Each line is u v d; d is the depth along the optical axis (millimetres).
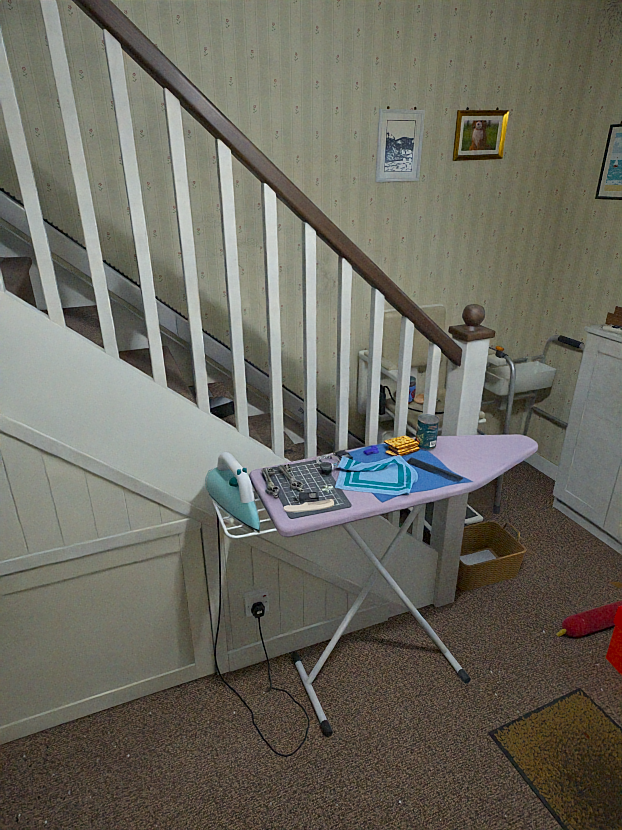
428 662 2042
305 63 2138
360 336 2708
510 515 2868
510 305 2973
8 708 1744
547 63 2502
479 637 2146
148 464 1579
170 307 2173
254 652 2019
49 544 1563
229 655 1979
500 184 2658
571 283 2852
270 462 1730
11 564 1538
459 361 1832
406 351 1754
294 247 2408
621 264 2572
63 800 1631
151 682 1908
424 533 2736
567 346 2941
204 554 1767
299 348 2612
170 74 1216
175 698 1920
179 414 1553
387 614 2209
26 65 1839
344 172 2358
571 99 2617
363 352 2647
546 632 2167
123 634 1793
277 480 1597
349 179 2378
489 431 3295
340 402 1739
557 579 2435
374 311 1656
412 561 2158
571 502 2784
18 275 1682
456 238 2687
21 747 1777
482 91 2442
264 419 2578
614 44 2450
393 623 2212
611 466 2522
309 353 1629
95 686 1835
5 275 1681
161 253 2217
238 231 2293
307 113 2211
